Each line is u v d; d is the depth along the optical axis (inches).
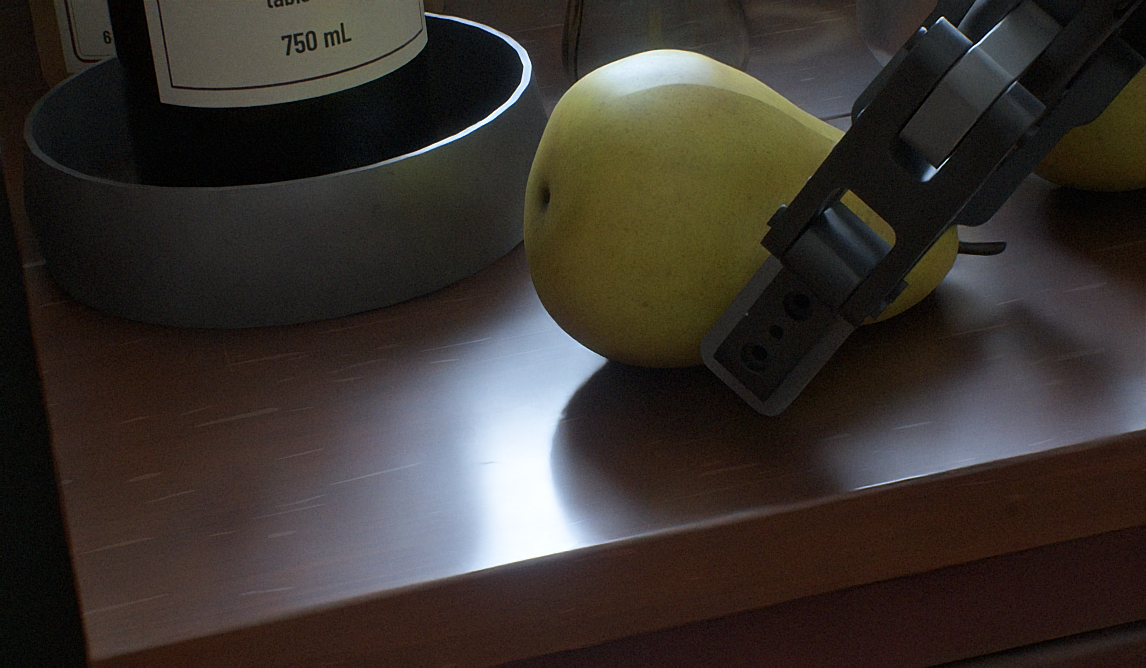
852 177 18.73
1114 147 23.71
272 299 23.85
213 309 23.97
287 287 23.78
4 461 37.55
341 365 23.14
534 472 21.00
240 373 23.19
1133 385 21.39
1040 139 19.66
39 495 37.89
